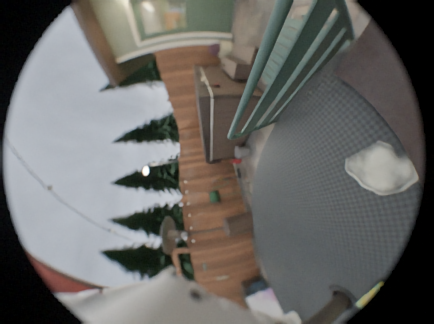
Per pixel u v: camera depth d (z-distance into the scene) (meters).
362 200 0.057
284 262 0.218
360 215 0.055
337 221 0.094
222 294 1.220
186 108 2.878
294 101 0.177
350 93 0.060
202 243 1.945
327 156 0.126
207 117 1.195
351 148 0.079
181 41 1.216
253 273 1.511
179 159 3.059
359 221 0.054
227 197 2.549
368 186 0.051
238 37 1.088
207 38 1.252
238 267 1.639
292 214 0.223
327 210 0.120
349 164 0.084
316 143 0.147
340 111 0.085
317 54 0.081
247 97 0.152
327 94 0.098
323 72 0.087
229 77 1.311
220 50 1.386
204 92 0.950
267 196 0.361
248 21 0.696
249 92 0.141
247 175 2.153
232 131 0.267
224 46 1.211
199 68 1.542
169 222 1.857
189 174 2.833
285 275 0.193
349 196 0.081
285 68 0.109
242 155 1.835
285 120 0.223
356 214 0.062
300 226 0.187
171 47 1.281
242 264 1.677
